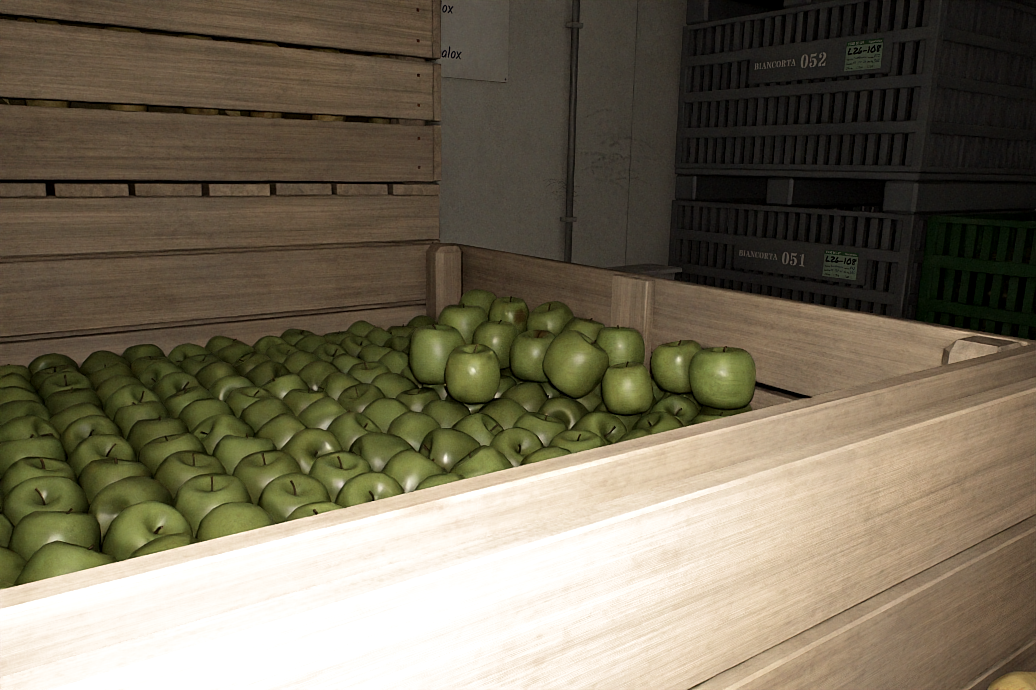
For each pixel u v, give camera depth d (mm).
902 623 579
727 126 3559
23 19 1373
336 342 1444
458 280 1689
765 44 3352
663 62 3733
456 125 3176
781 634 491
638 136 3732
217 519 692
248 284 1502
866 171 3049
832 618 544
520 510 433
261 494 768
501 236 3399
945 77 2859
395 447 896
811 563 495
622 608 401
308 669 304
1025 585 701
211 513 702
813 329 1026
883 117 2975
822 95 3230
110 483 796
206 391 1081
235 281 1487
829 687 535
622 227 3782
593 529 379
